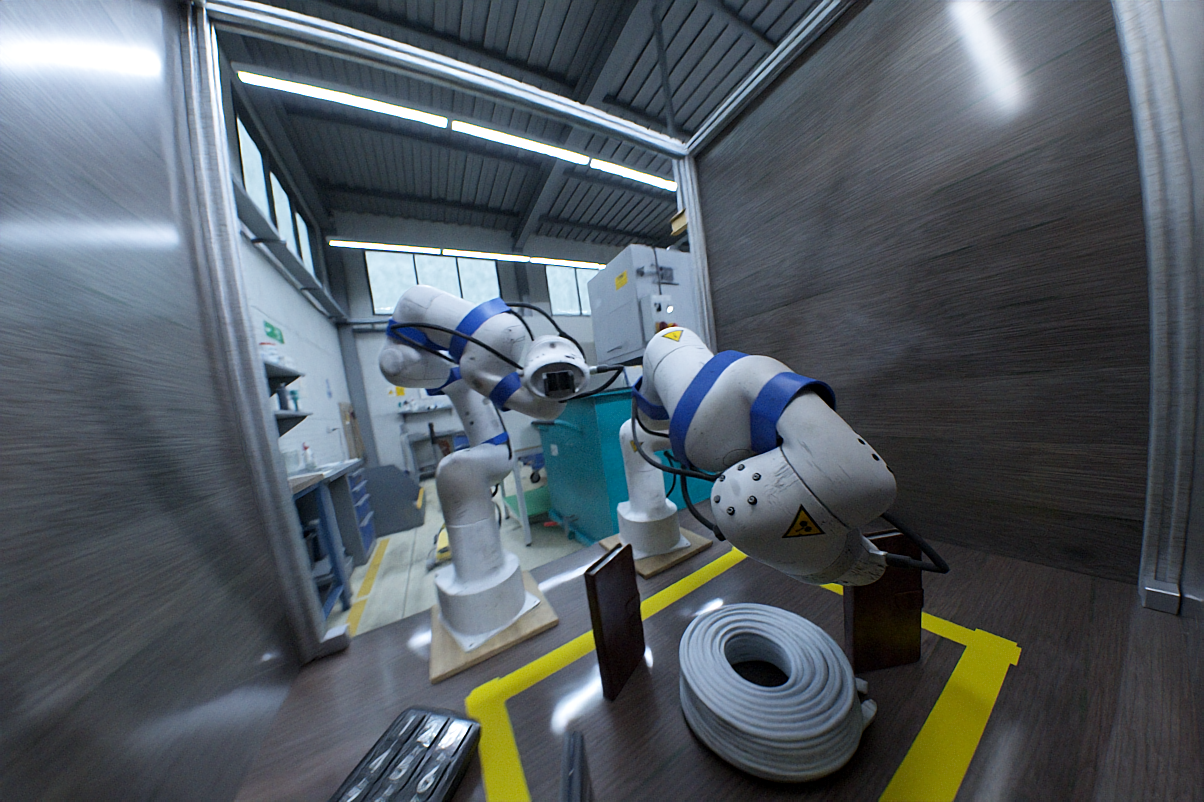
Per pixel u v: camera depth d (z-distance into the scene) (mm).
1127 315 329
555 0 2819
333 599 1687
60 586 173
